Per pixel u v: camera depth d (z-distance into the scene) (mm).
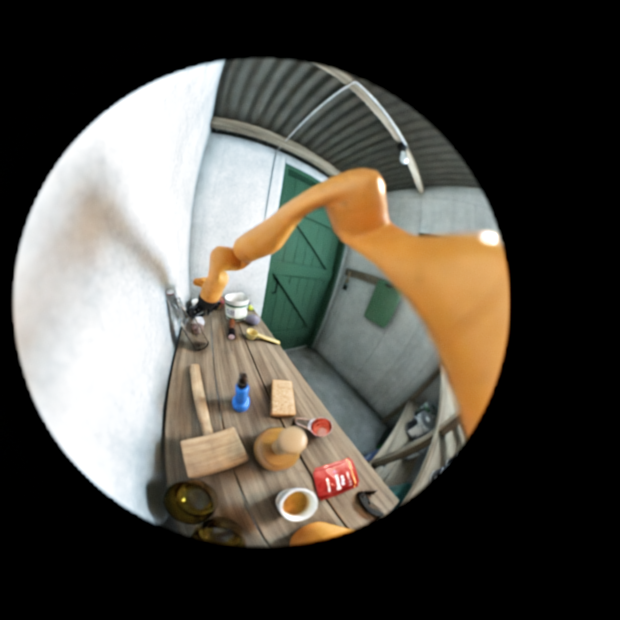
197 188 582
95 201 52
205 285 383
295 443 121
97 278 88
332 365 1443
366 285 1070
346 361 1257
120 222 112
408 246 66
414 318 637
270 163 635
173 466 103
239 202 716
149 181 145
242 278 959
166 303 374
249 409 275
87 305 73
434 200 302
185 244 607
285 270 1125
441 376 274
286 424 242
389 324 848
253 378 375
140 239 182
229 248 311
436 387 349
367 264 1039
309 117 268
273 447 152
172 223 353
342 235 157
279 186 740
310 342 1730
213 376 354
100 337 91
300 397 321
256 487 99
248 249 245
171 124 91
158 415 184
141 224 173
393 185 539
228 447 148
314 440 198
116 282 129
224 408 266
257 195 729
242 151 540
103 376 80
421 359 535
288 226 182
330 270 1332
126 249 144
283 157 631
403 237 79
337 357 1385
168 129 96
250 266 942
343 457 144
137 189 121
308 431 222
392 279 86
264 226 203
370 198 91
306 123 317
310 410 280
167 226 314
